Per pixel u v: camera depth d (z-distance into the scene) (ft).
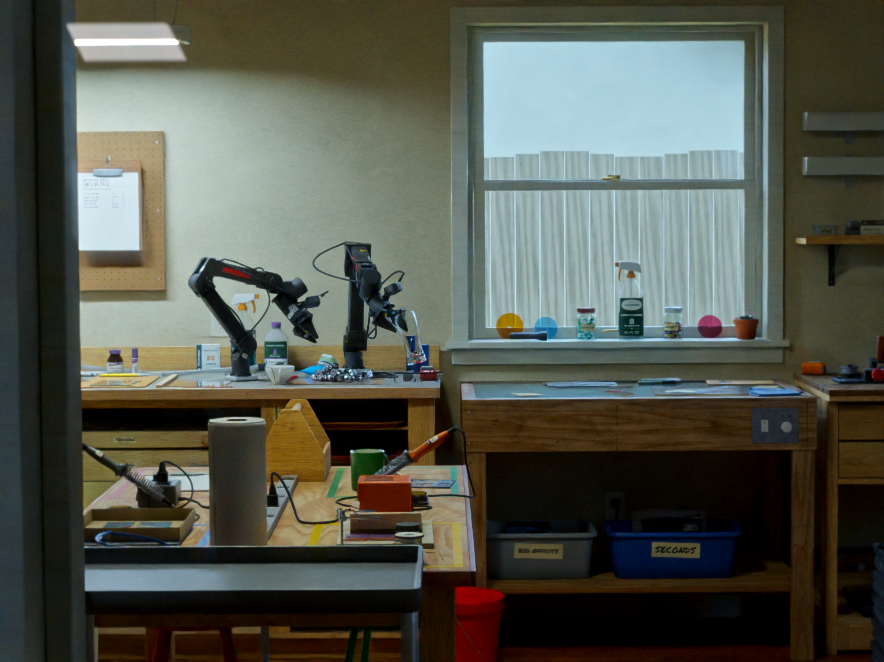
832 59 23.563
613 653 22.076
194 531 14.445
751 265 24.054
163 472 15.548
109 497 16.160
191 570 12.336
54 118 2.743
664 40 23.973
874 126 23.275
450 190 23.640
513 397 21.892
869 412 21.722
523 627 23.475
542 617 23.910
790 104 23.593
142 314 23.716
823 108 23.597
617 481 23.855
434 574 12.822
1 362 2.638
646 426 21.459
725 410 21.451
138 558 12.611
